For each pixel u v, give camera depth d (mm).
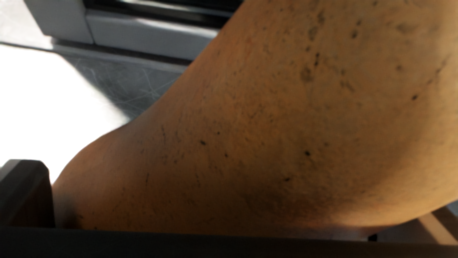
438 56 71
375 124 77
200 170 103
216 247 69
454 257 67
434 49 71
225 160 97
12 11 340
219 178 100
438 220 103
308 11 78
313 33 77
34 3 294
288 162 88
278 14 82
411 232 107
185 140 104
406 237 109
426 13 70
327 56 76
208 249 68
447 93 72
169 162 109
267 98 85
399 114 75
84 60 332
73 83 331
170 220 115
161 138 112
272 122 86
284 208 96
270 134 87
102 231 72
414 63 72
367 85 75
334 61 76
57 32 320
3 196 112
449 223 102
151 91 326
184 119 104
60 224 143
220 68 94
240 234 106
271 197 95
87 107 329
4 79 336
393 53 72
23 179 121
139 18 294
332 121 80
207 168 101
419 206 89
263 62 84
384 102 75
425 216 105
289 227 100
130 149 124
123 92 328
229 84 91
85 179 139
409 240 108
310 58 78
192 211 109
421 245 69
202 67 102
